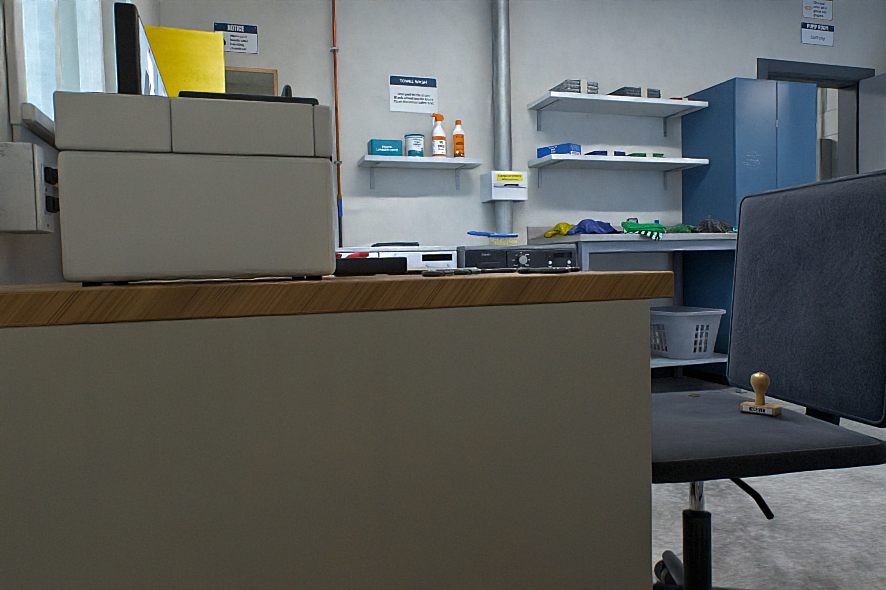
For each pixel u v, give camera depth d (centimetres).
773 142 378.1
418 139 345.5
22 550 49.4
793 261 125.3
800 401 122.8
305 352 55.4
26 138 94.8
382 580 58.2
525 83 379.8
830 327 115.0
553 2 383.4
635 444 65.9
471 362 60.1
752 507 194.5
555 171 387.8
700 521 119.9
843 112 475.9
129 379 51.2
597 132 395.6
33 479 49.4
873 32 460.7
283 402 54.9
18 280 92.7
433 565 59.6
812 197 121.2
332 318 56.0
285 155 61.3
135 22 94.7
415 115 360.1
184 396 52.5
